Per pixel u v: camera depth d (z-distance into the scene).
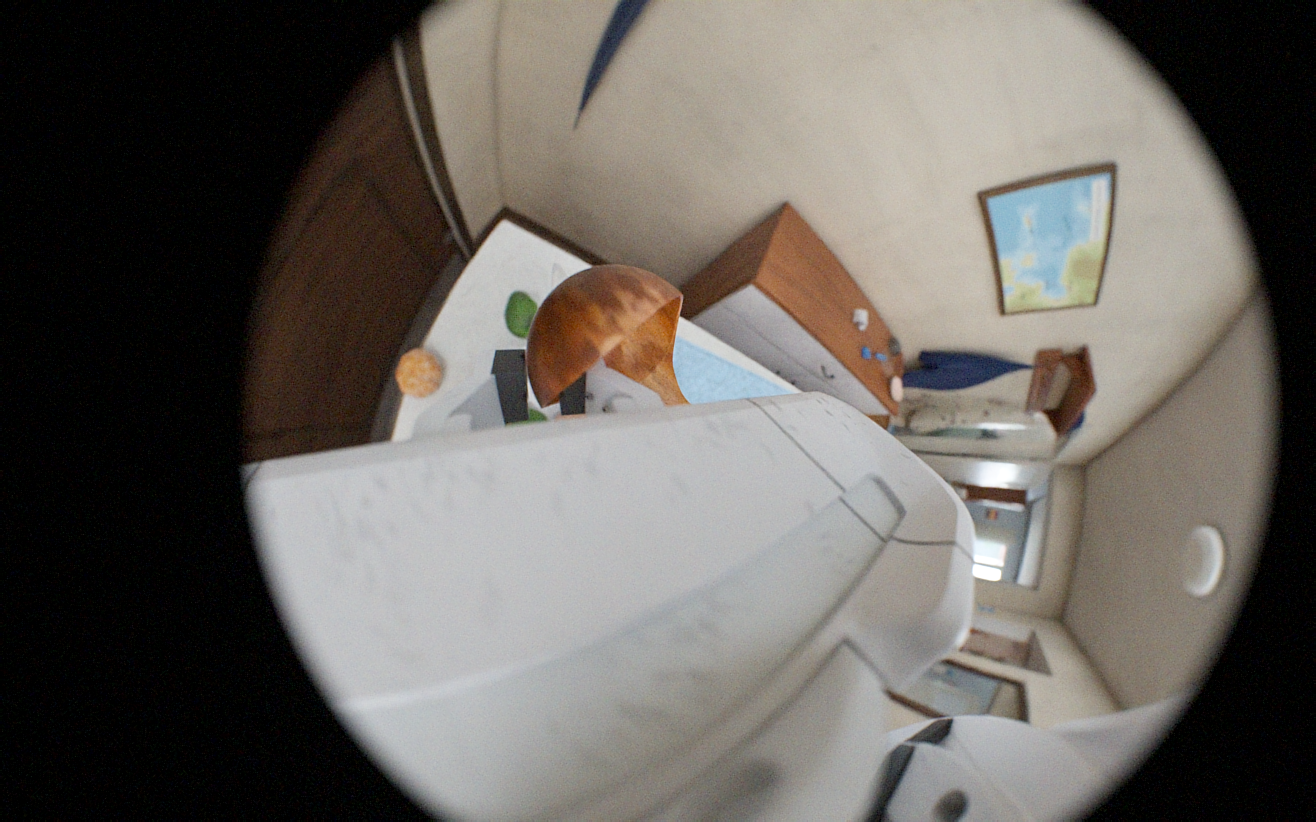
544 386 0.053
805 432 0.072
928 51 0.165
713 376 0.545
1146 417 0.595
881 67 0.228
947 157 0.352
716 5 0.155
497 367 0.051
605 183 0.626
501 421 0.056
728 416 0.063
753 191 0.613
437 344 0.218
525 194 0.646
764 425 0.066
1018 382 0.983
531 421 0.270
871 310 0.919
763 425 0.066
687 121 0.424
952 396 1.379
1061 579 1.306
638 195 0.675
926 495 0.064
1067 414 0.821
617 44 0.198
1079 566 1.173
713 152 0.508
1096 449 1.154
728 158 0.521
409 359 0.166
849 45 0.204
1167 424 0.415
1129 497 0.695
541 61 0.200
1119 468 0.866
